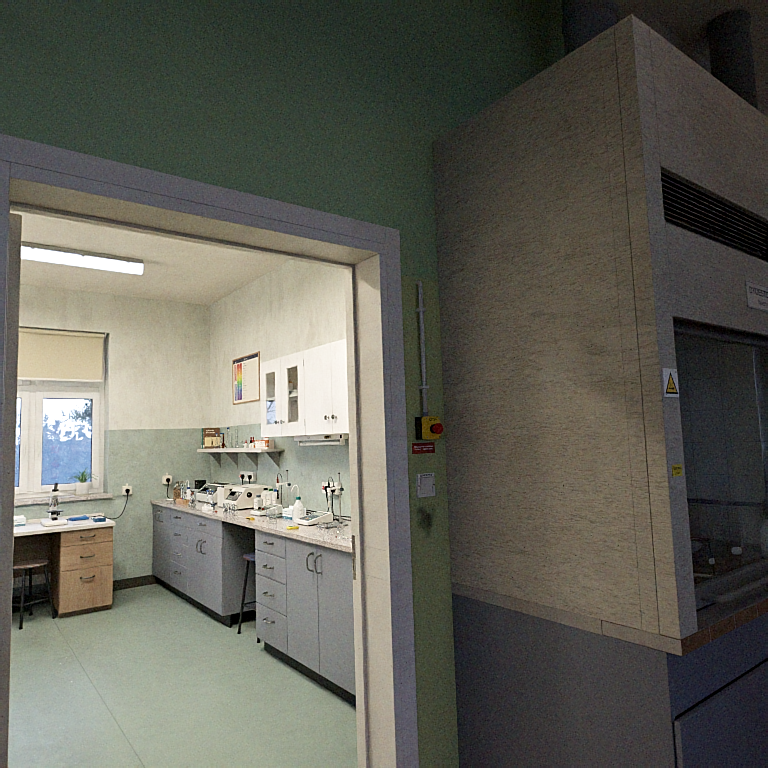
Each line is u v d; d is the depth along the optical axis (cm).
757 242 257.9
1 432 129.5
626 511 154.1
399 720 186.5
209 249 470.4
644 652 149.0
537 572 176.7
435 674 198.6
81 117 147.0
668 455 146.4
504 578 187.1
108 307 595.3
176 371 630.9
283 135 182.5
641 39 158.9
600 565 159.8
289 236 180.7
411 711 189.6
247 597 456.3
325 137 192.2
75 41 147.9
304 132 187.4
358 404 207.2
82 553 495.2
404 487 196.7
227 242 182.9
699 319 163.9
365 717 196.7
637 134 154.8
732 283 179.8
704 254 169.8
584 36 244.2
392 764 185.6
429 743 194.3
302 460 476.2
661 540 146.3
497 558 189.7
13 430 150.4
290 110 184.9
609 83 162.0
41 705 321.1
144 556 593.4
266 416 469.7
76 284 557.8
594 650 160.5
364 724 196.4
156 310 624.2
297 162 184.7
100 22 152.0
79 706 318.4
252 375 559.1
